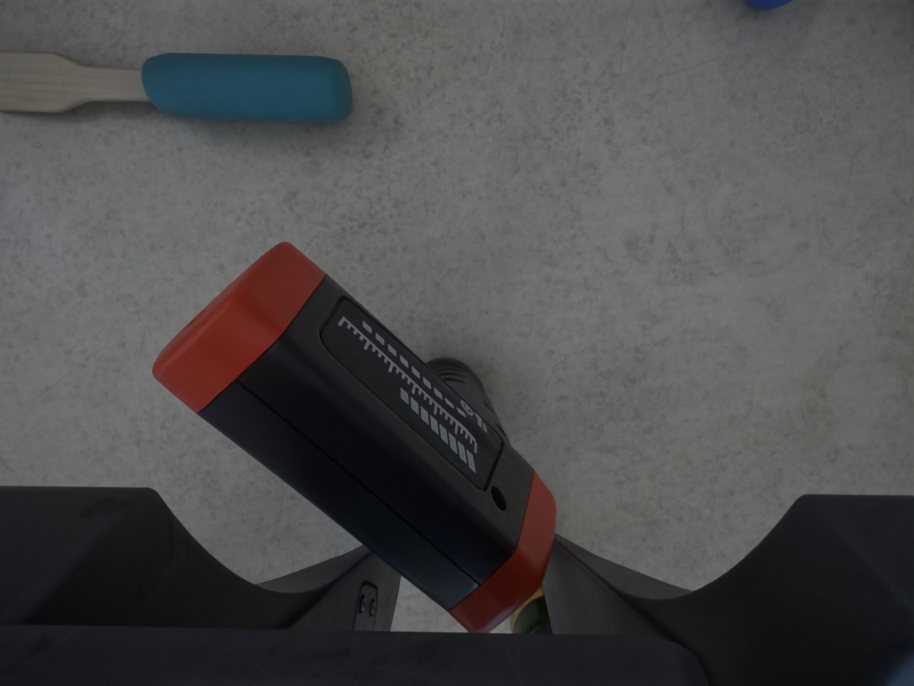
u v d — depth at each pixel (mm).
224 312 70
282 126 227
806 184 235
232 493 242
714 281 239
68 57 222
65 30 220
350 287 234
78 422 237
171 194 228
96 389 236
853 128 234
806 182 235
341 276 234
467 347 239
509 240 234
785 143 233
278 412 74
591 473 246
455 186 231
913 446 249
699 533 251
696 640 51
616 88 229
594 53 227
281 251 91
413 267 234
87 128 225
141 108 224
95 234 229
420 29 224
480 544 89
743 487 249
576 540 249
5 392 235
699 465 247
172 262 231
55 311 232
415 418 92
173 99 203
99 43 221
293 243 232
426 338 238
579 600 94
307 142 228
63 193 227
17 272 230
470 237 234
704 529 251
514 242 234
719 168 234
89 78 212
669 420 245
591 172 232
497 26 225
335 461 80
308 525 245
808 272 239
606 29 226
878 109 233
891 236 239
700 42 228
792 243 238
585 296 238
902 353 245
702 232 236
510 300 237
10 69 215
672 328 240
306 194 230
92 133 225
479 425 116
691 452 247
